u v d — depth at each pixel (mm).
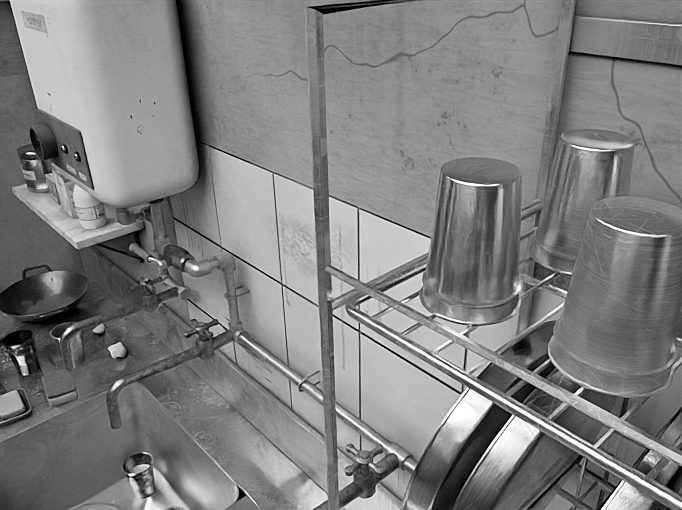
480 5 610
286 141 939
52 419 1416
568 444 326
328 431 505
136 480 1513
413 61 698
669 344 345
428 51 677
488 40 616
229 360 1376
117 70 961
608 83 540
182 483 1507
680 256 320
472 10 618
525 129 618
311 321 1058
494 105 636
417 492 498
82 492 1536
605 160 436
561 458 541
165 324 1591
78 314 1795
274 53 887
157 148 1052
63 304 1830
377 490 1052
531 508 541
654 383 352
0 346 1662
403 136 749
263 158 1004
